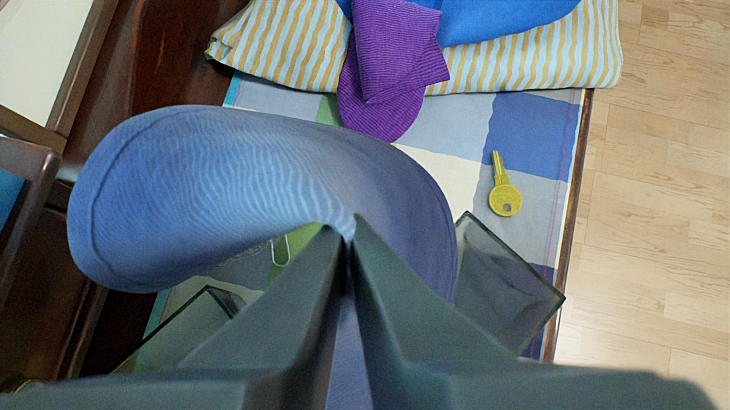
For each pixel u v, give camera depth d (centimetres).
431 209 19.0
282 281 9.3
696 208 119.3
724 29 131.4
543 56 40.5
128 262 14.9
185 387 5.0
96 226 14.1
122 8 36.8
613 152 122.8
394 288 9.1
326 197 11.5
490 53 41.4
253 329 7.9
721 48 130.0
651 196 120.0
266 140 14.0
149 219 13.5
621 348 111.4
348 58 40.9
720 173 121.5
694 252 116.7
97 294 31.6
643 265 115.9
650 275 115.4
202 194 12.7
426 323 8.1
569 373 5.2
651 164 122.0
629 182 120.9
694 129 124.3
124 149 14.3
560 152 40.0
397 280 9.4
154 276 16.2
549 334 36.7
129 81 35.5
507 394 5.0
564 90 41.4
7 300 25.0
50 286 28.1
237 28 40.0
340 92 40.0
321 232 11.3
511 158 39.9
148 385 5.0
